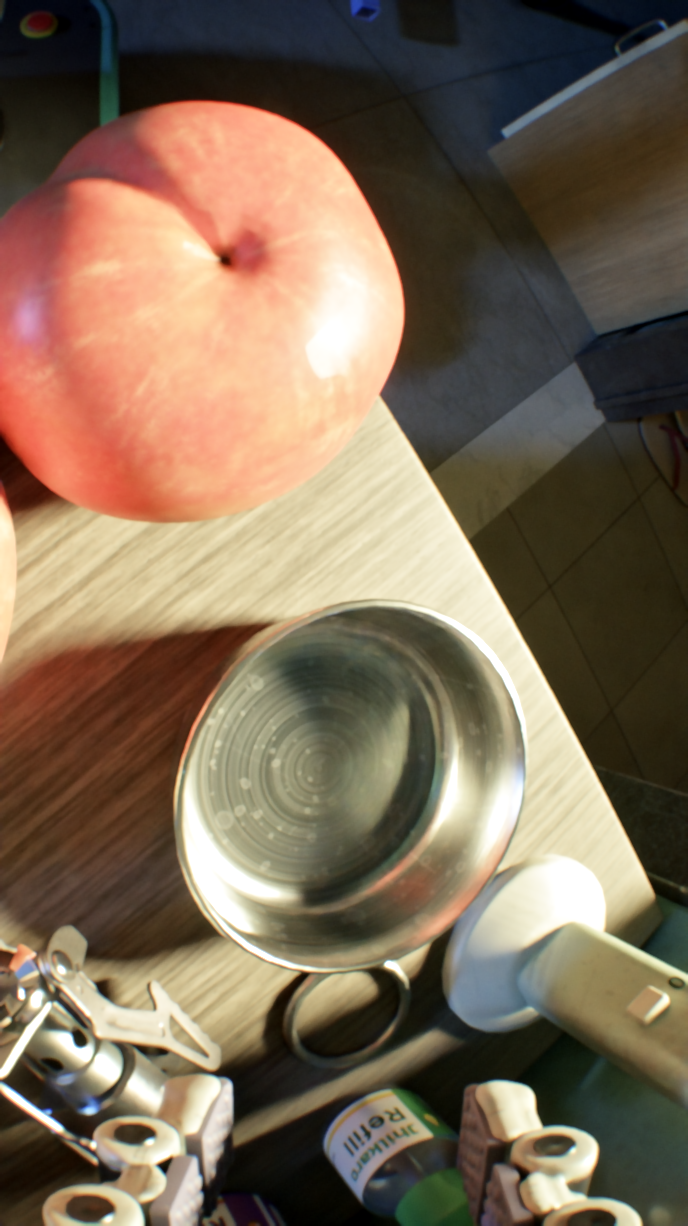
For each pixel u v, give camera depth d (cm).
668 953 27.1
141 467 11.4
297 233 10.8
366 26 108.3
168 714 18.1
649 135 92.9
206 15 95.8
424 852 20.6
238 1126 19.6
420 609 17.1
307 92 105.0
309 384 11.5
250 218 10.5
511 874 22.7
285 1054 20.1
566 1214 7.9
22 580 16.3
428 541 20.9
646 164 97.6
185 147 10.0
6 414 11.2
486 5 119.4
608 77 89.9
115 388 10.4
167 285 10.1
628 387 125.1
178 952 18.5
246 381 10.9
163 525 17.7
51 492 16.5
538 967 21.0
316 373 11.5
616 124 95.9
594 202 111.5
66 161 10.9
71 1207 7.7
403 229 114.4
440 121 116.2
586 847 24.5
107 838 17.5
